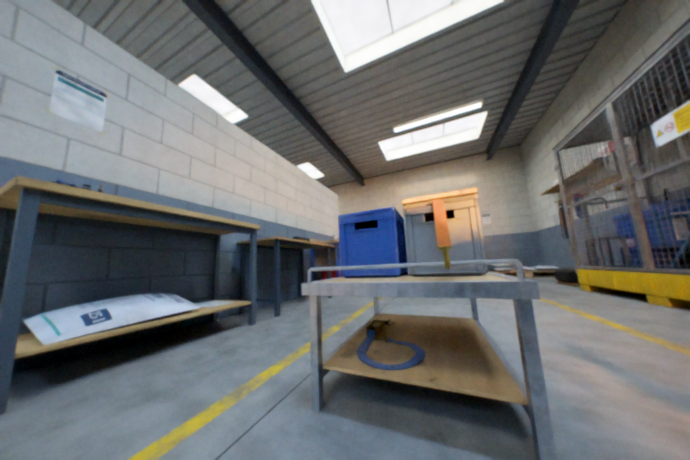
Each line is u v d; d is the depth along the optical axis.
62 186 0.865
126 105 1.516
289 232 3.117
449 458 0.480
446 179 6.261
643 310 1.603
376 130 4.754
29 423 0.664
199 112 2.014
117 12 2.380
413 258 0.733
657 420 0.559
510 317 1.585
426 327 1.039
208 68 3.118
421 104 4.026
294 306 2.457
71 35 1.303
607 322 1.365
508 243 5.478
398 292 0.548
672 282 1.581
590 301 1.989
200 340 1.394
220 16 2.447
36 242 1.119
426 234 0.731
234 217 2.265
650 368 0.808
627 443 0.496
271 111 3.997
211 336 1.468
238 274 2.246
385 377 0.610
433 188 6.385
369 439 0.542
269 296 2.629
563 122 3.832
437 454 0.491
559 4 2.481
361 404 0.680
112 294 1.363
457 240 0.689
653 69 1.692
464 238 0.681
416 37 2.830
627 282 1.961
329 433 0.568
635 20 2.431
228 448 0.539
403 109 4.142
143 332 1.487
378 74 3.348
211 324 1.802
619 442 0.500
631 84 1.745
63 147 1.233
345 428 0.583
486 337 0.900
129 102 1.536
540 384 0.451
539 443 0.442
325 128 4.602
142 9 2.388
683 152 1.696
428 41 2.869
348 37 3.041
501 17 2.638
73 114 1.279
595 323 1.358
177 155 1.798
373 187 7.191
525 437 0.526
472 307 1.172
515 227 5.452
